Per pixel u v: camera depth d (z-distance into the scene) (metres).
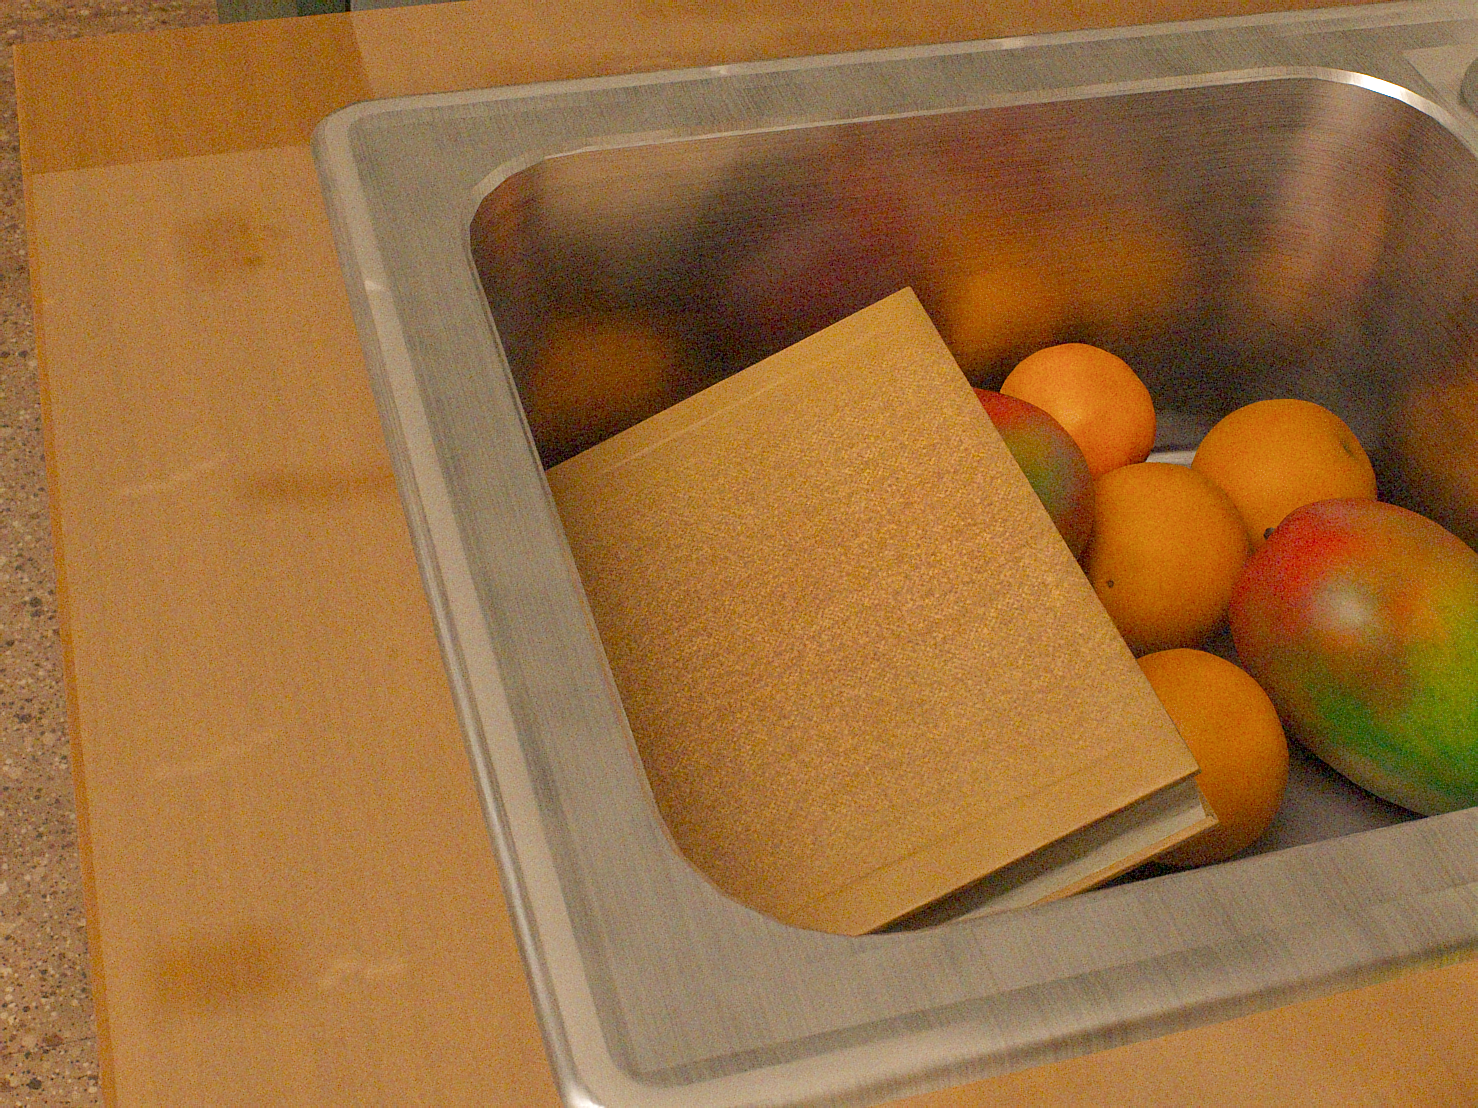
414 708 0.492
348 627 0.509
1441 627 0.654
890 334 0.655
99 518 0.530
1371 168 0.746
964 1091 0.427
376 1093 0.418
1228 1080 0.433
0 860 1.531
